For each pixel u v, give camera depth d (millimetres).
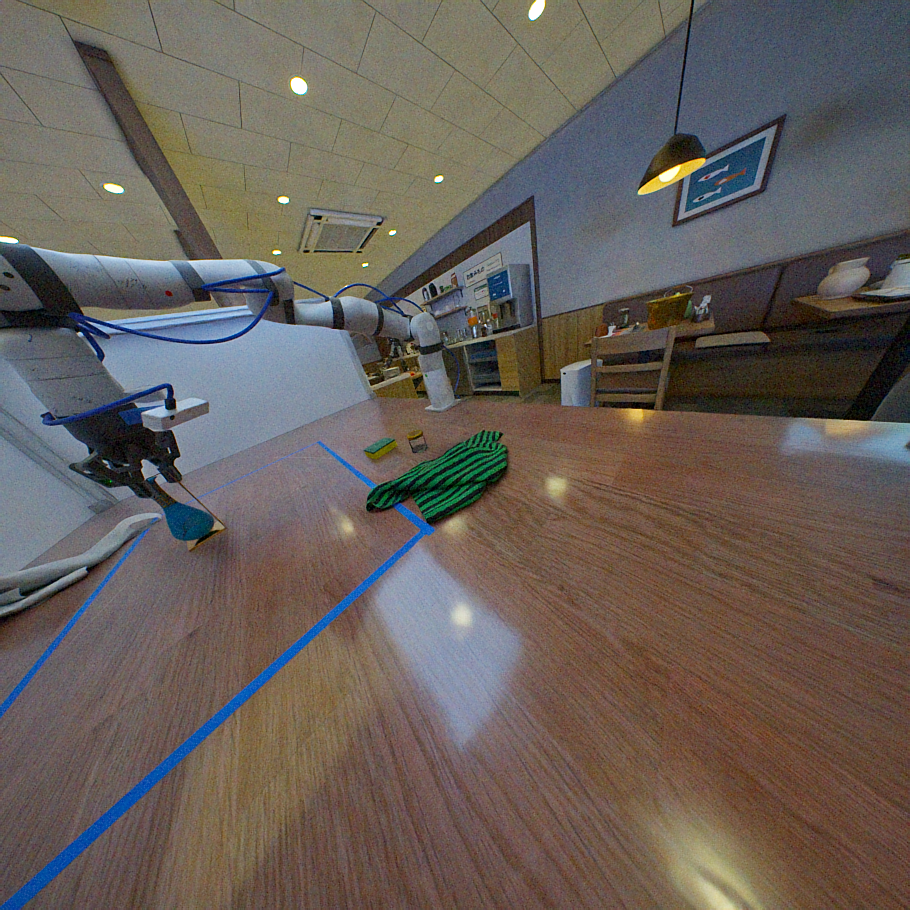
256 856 121
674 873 93
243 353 1052
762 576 175
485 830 113
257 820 132
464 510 336
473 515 322
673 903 88
